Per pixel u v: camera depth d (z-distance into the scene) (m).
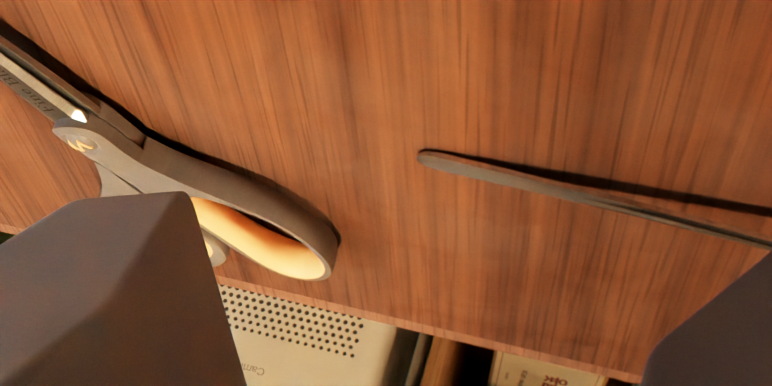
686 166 0.366
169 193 0.140
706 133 0.348
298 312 1.418
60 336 0.117
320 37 0.375
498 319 0.515
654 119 0.351
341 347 1.392
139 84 0.440
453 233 0.460
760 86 0.320
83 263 0.129
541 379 1.459
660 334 0.475
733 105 0.331
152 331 0.130
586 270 0.449
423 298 0.522
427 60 0.366
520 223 0.435
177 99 0.441
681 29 0.312
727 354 0.095
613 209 0.388
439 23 0.348
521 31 0.337
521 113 0.373
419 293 0.519
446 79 0.371
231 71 0.411
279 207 0.469
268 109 0.425
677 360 0.095
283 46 0.387
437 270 0.493
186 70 0.420
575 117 0.365
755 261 0.400
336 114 0.412
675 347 0.096
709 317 0.099
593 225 0.418
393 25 0.356
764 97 0.323
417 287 0.514
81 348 0.118
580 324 0.492
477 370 1.640
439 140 0.404
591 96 0.353
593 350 0.510
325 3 0.358
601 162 0.382
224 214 0.489
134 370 0.125
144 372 0.127
